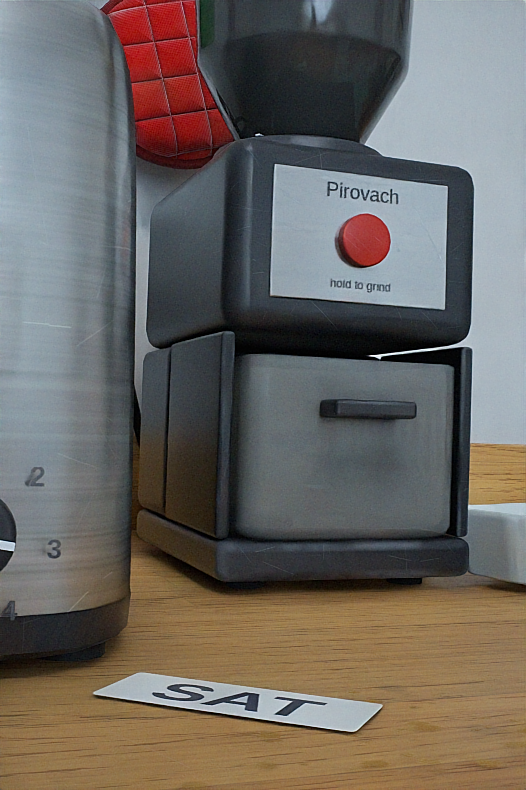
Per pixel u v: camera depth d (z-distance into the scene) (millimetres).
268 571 406
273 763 203
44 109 269
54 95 271
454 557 435
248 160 408
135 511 630
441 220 435
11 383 261
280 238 410
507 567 431
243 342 465
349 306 421
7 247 262
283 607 381
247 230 407
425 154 746
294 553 410
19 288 263
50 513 265
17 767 195
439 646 320
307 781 193
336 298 418
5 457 259
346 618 363
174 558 508
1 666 274
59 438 267
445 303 436
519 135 774
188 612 364
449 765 205
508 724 235
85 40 281
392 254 427
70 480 269
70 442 269
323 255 416
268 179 409
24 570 260
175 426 468
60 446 267
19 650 260
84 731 220
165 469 485
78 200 274
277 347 488
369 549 422
